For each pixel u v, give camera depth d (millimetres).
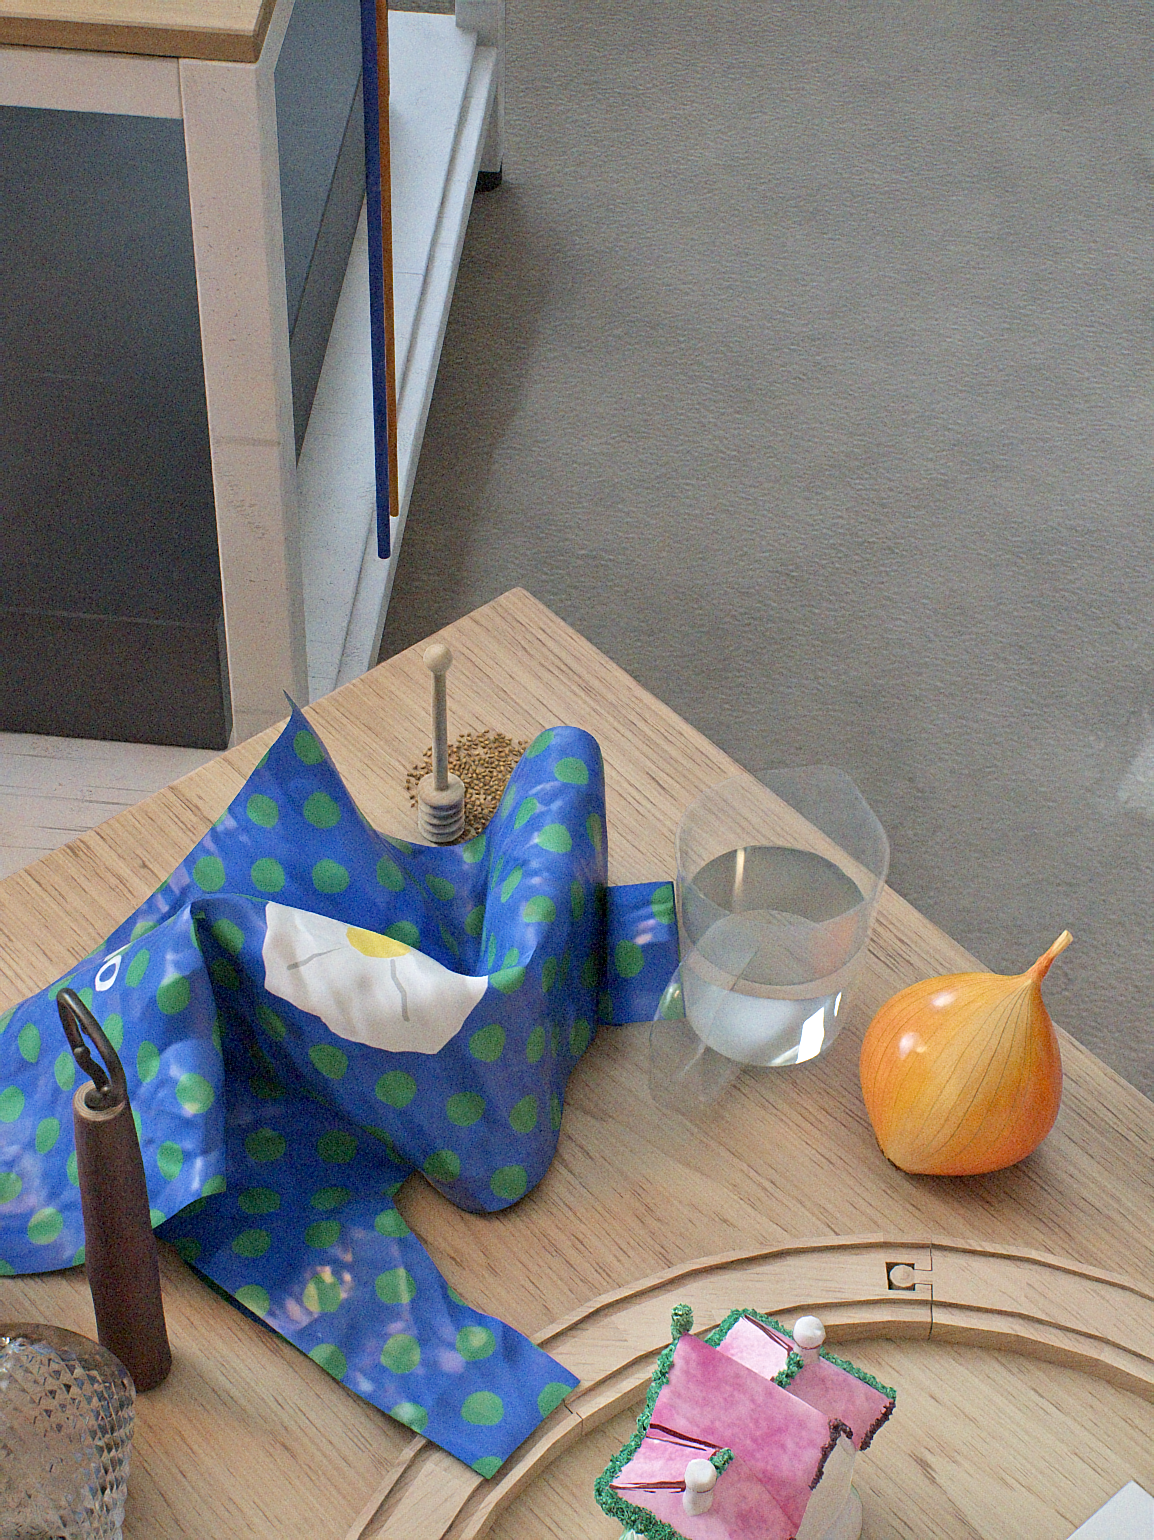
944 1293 1174
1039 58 2556
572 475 2180
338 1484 1125
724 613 2086
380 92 1487
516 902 1207
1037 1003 1199
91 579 1730
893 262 2360
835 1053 1268
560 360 2269
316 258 1952
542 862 1216
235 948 1169
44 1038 1218
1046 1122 1193
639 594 2097
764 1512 1033
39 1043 1221
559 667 1420
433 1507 1106
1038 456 2206
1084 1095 1256
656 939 1219
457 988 1165
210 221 1344
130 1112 1040
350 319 2058
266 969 1167
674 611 2086
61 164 2000
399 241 2118
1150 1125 1246
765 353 2280
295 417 1924
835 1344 1171
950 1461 1137
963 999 1190
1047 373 2271
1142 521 2161
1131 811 1968
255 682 1550
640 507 2158
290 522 1484
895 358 2279
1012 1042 1182
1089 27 2589
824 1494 1064
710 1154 1231
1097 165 2453
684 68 2534
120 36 1280
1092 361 2282
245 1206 1204
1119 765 1996
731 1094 1252
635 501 2163
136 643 1721
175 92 1300
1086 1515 1123
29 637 1727
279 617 1515
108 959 1205
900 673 2050
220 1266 1175
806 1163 1229
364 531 1913
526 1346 1147
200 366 1862
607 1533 1113
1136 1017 1851
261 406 1418
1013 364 2278
